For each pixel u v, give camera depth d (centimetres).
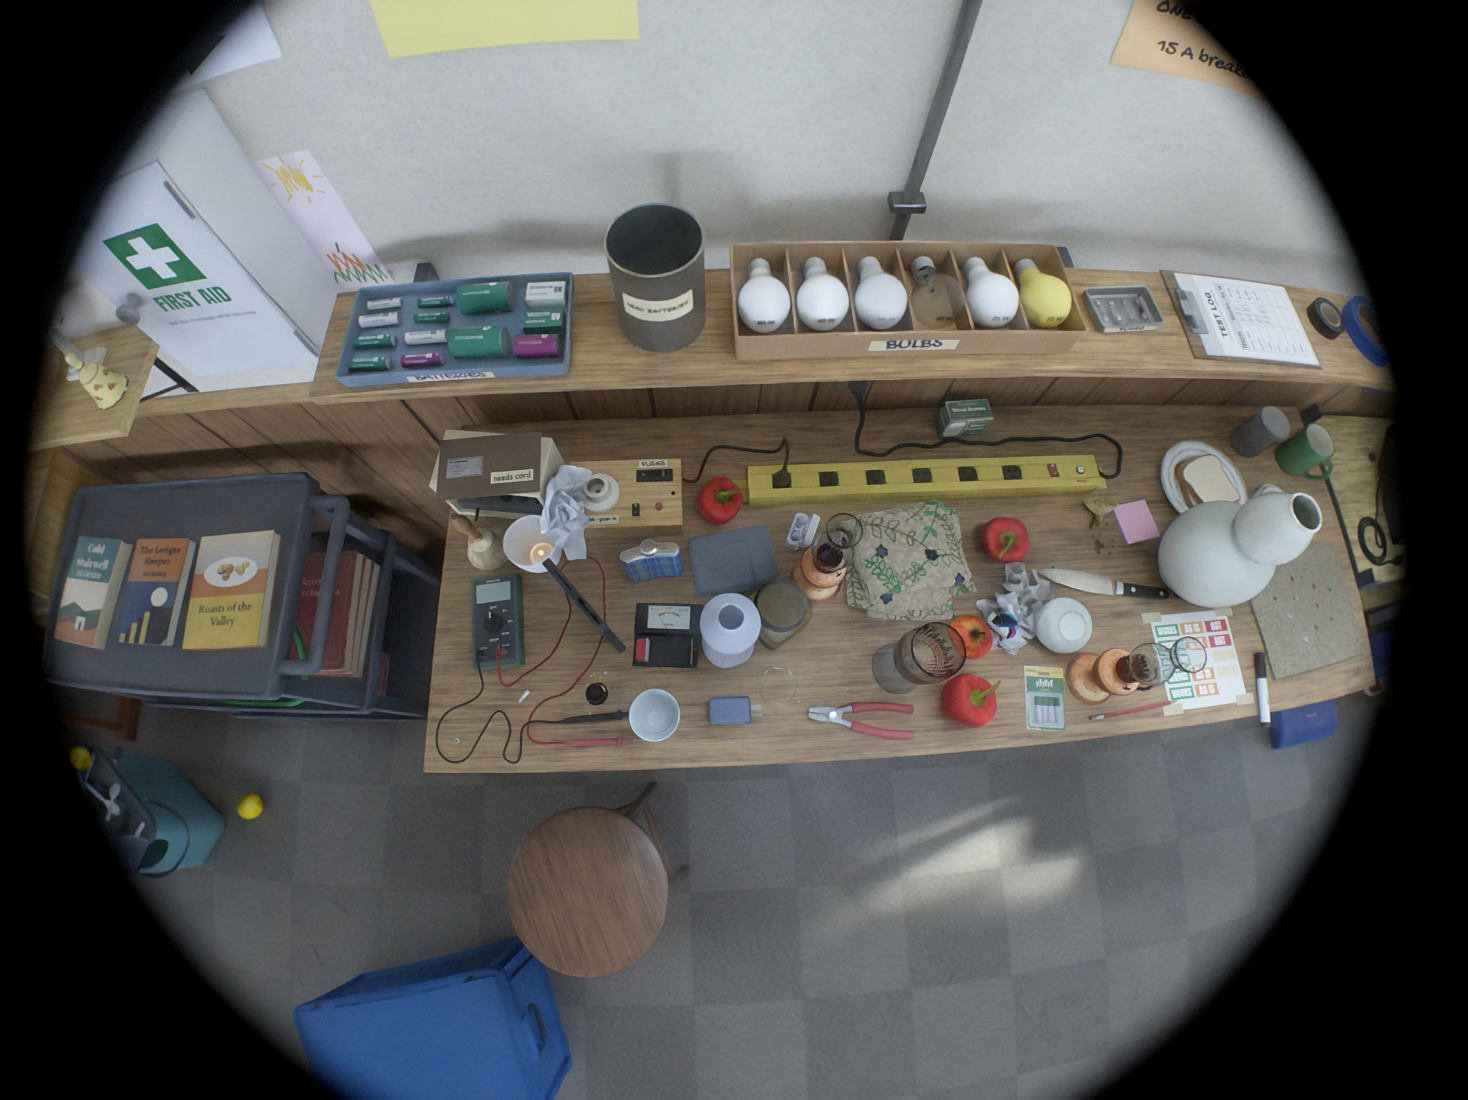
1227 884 160.0
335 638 129.5
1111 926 158.0
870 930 160.1
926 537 102.4
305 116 55.5
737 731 95.7
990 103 58.8
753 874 165.9
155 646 104.6
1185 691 96.9
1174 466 111.3
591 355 68.0
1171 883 161.6
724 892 164.2
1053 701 96.0
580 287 71.7
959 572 101.3
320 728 179.6
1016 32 51.3
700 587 102.4
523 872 112.1
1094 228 74.9
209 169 52.8
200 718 179.6
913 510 105.7
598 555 106.5
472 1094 118.8
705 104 59.0
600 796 173.6
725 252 78.6
